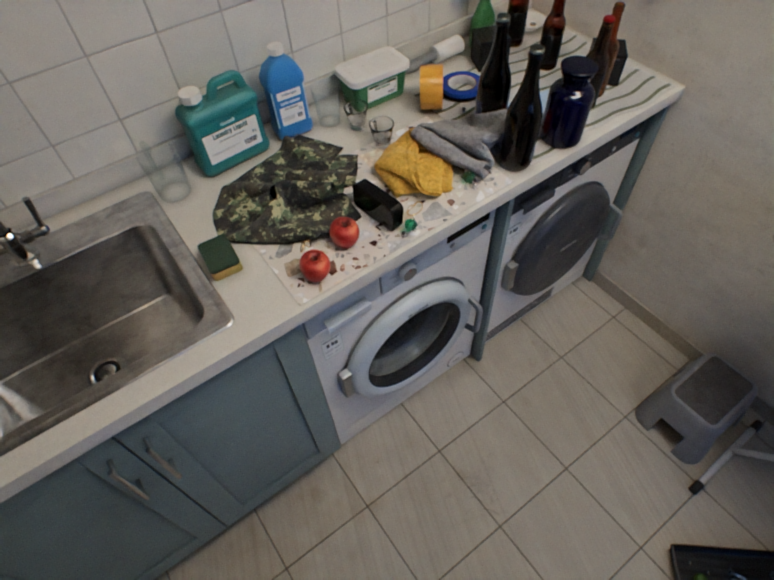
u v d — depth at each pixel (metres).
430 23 1.566
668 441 1.789
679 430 1.698
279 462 1.514
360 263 1.114
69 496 1.024
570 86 1.200
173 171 1.317
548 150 1.316
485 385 1.937
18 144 1.107
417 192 1.223
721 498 1.673
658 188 1.714
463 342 1.865
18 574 1.090
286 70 1.240
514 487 1.714
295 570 1.588
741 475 1.714
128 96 1.179
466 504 1.687
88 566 1.241
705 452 1.703
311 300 1.061
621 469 1.738
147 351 1.281
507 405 1.888
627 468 1.739
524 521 1.651
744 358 1.773
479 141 1.206
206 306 1.058
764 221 1.479
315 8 1.314
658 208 1.754
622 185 1.804
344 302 1.215
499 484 1.721
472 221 1.229
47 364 1.268
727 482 1.702
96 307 1.280
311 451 1.603
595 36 1.624
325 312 1.194
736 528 1.619
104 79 1.126
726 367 1.729
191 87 1.166
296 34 1.328
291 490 1.731
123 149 1.250
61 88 1.088
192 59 1.212
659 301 1.961
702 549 1.566
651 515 1.649
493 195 1.227
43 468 0.886
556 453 1.776
